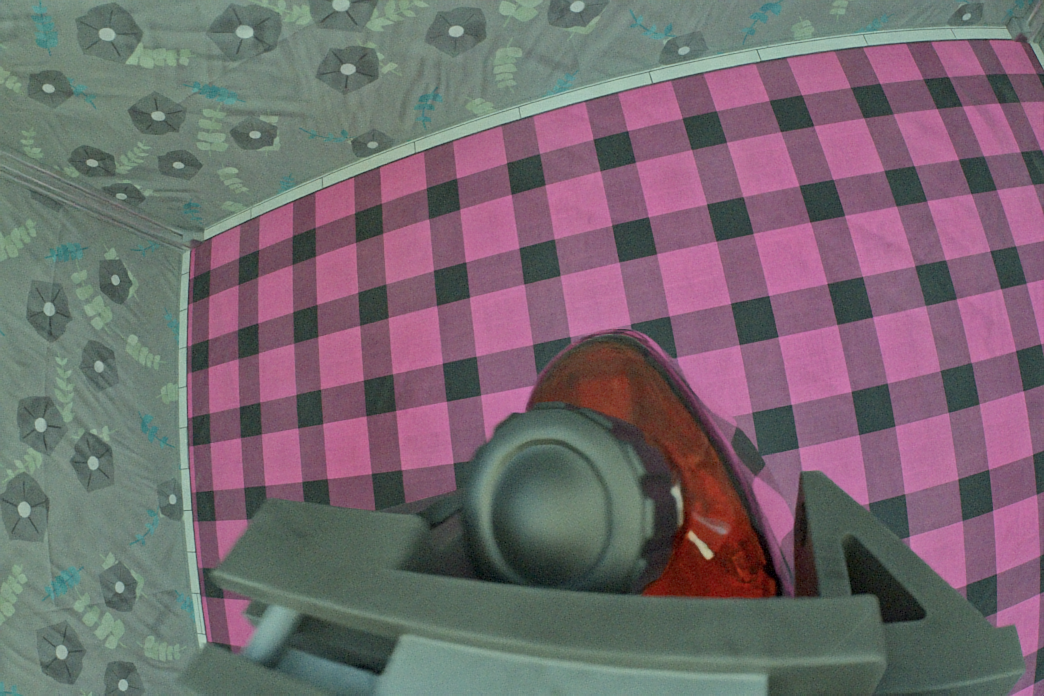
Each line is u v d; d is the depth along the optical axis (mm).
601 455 71
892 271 491
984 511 419
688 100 593
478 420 617
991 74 462
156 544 683
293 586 64
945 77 487
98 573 573
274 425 710
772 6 503
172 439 758
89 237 645
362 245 706
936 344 465
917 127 496
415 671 53
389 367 664
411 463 635
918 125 496
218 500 727
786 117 552
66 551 533
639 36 556
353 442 665
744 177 559
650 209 589
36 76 405
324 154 703
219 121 584
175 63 472
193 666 55
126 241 716
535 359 606
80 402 603
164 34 429
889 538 71
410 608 57
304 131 645
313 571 66
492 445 80
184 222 791
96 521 591
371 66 555
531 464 76
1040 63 431
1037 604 372
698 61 597
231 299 774
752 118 565
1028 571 385
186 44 452
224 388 752
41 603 475
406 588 60
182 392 785
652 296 575
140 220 718
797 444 503
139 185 661
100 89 466
